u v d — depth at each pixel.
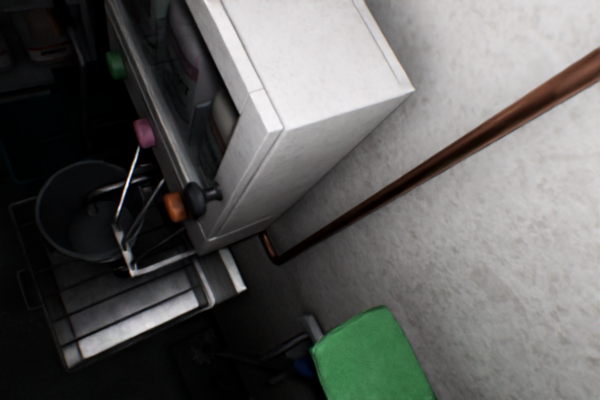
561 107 0.236
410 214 0.386
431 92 0.315
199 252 0.594
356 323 0.381
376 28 0.306
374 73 0.290
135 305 1.420
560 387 0.302
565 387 0.298
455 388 0.415
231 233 0.537
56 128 1.623
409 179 0.339
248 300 1.049
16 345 1.459
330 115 0.265
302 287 0.690
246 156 0.293
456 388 0.413
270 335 0.978
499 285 0.320
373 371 0.371
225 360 1.639
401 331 0.393
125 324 1.390
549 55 0.232
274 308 0.873
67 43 1.491
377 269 0.468
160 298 1.454
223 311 1.415
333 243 0.540
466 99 0.290
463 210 0.327
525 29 0.239
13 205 1.198
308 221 0.583
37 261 1.245
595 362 0.271
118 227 0.719
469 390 0.396
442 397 0.440
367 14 0.308
